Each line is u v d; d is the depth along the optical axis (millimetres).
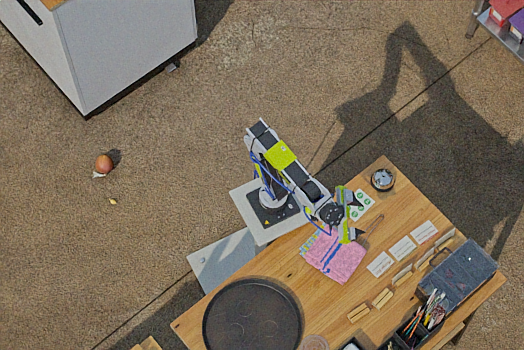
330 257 3512
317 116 4667
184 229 4377
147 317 4191
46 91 4651
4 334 4126
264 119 4645
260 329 3410
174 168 4508
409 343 3416
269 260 3530
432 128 4670
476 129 4679
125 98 4656
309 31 4877
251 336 3397
